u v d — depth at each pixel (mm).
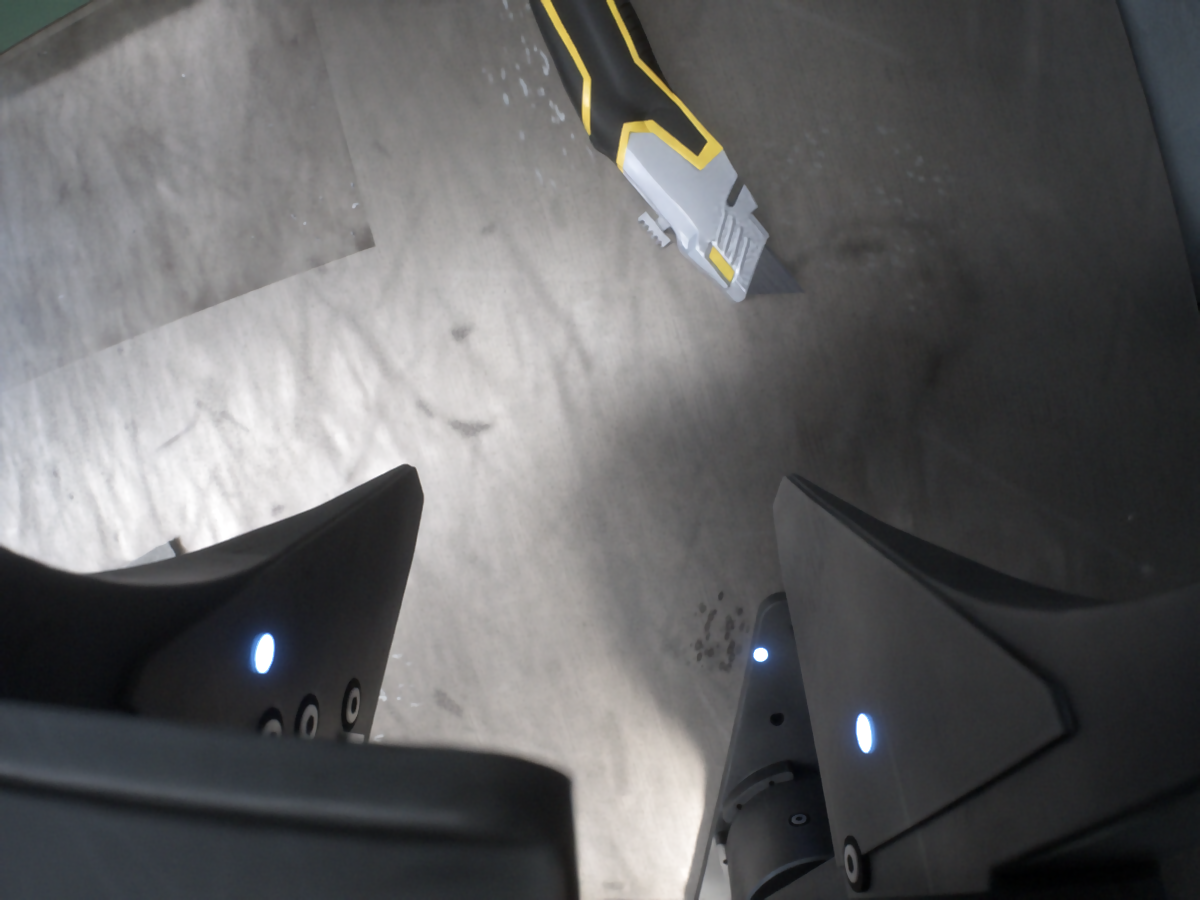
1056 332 277
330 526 105
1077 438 281
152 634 64
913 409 286
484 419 303
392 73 288
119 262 309
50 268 313
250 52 292
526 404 300
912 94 271
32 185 308
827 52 272
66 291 313
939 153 273
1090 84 263
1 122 306
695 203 266
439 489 308
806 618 131
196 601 72
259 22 290
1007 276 276
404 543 142
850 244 281
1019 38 264
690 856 320
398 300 300
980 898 68
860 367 286
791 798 278
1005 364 281
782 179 280
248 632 81
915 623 88
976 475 287
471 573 312
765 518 297
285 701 92
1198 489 279
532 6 258
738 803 294
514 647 314
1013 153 270
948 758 79
